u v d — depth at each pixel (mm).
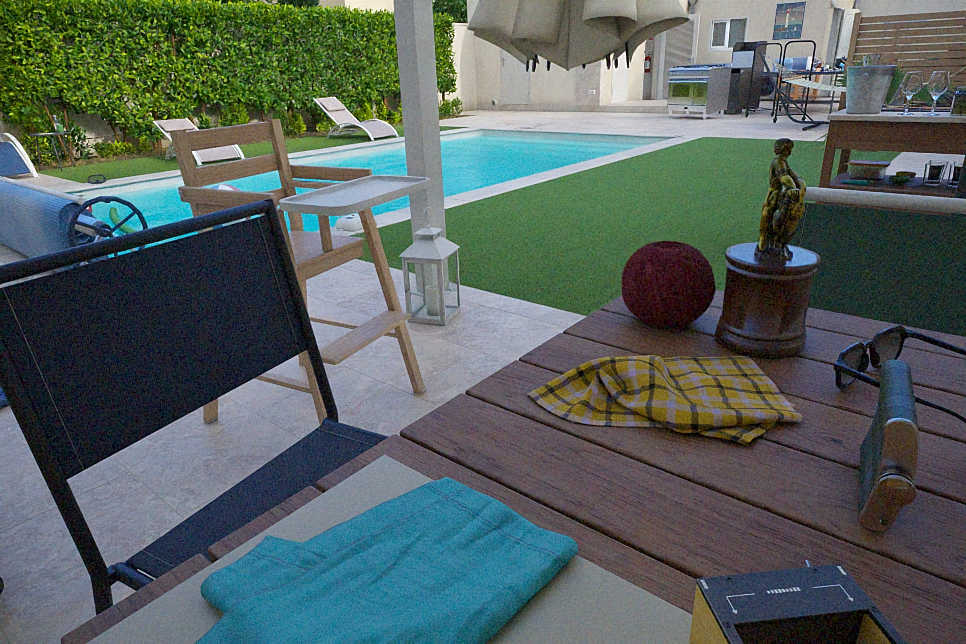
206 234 987
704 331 766
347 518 466
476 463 528
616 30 2622
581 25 2720
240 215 1034
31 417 767
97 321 844
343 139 10266
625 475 506
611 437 557
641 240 3945
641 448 540
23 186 3817
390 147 9778
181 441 1932
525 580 388
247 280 1051
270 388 2238
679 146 7975
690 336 754
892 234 963
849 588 295
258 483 1011
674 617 373
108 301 857
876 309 990
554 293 3081
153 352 910
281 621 365
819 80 15074
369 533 447
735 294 696
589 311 2825
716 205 4766
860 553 418
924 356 683
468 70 15419
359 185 1822
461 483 503
